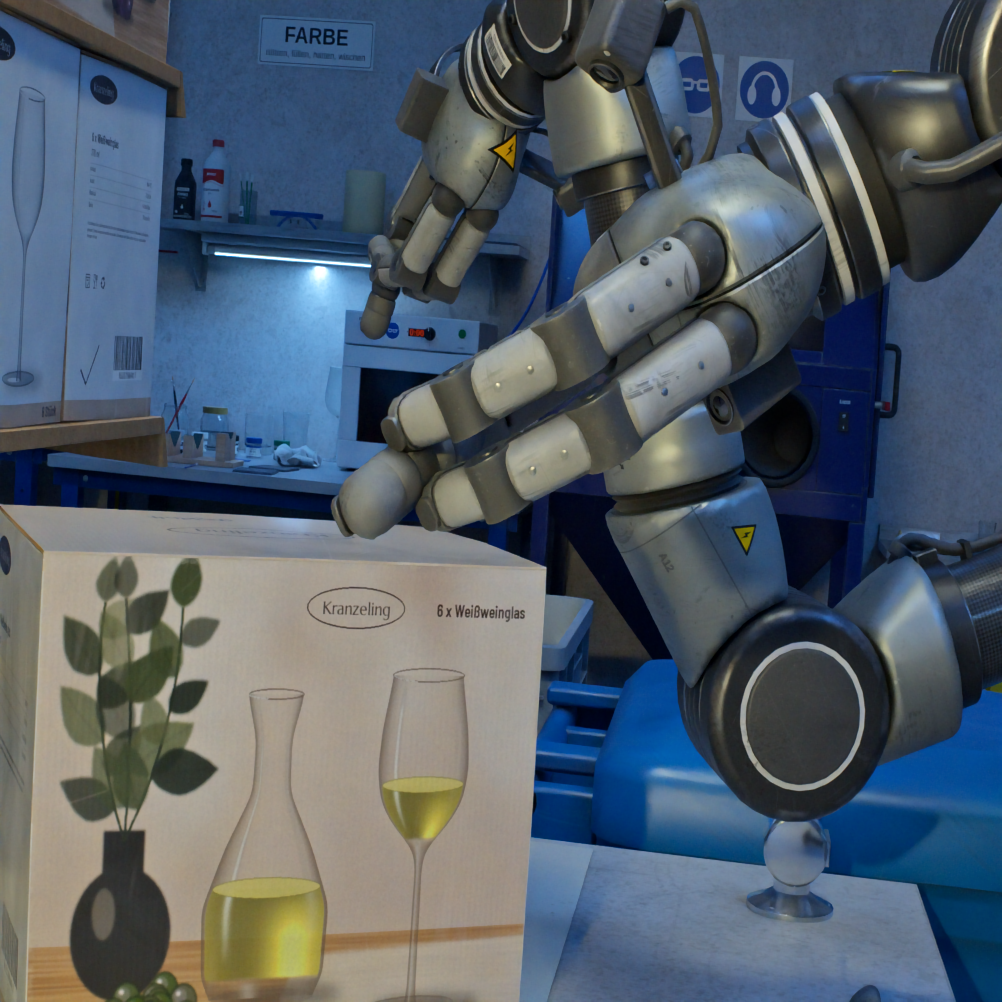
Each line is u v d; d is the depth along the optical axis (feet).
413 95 3.260
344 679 2.877
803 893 3.974
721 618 2.995
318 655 2.855
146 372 4.489
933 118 1.730
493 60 3.093
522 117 3.202
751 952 3.688
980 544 3.182
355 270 16.093
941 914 4.453
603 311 1.617
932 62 1.925
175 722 2.770
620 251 1.787
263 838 2.846
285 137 16.109
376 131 15.987
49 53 3.714
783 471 13.690
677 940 3.726
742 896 4.076
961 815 4.427
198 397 16.376
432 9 15.847
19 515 3.058
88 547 2.735
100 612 2.708
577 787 4.753
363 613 2.880
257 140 16.148
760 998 3.421
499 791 3.006
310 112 16.062
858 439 13.391
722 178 1.761
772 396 1.849
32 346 3.746
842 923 3.935
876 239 1.791
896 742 3.056
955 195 1.744
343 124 16.026
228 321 16.291
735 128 15.533
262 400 16.291
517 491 1.647
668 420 1.659
